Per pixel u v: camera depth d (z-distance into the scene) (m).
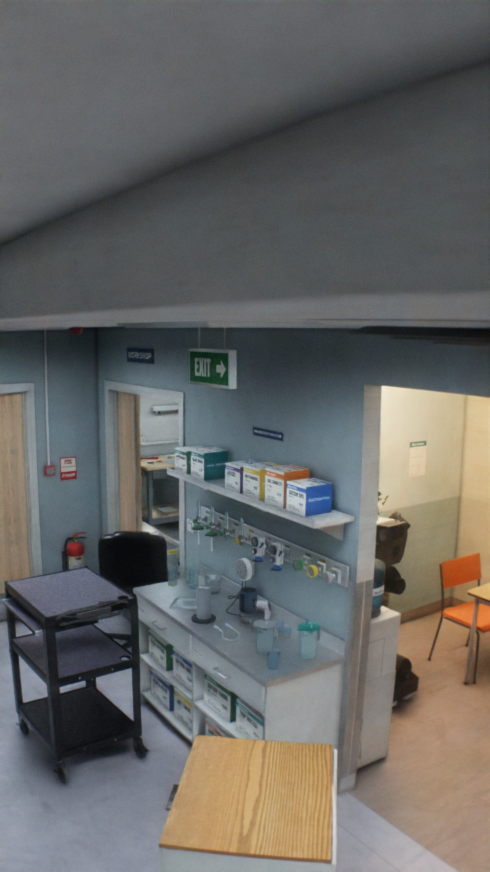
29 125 0.442
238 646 3.756
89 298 0.780
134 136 0.481
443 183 0.344
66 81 0.359
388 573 4.674
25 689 4.970
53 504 6.229
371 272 0.399
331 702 3.609
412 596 6.092
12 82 0.356
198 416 4.769
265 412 4.089
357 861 3.131
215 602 4.393
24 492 6.161
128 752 4.189
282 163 0.461
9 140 0.477
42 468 6.137
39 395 6.038
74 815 3.550
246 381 4.234
